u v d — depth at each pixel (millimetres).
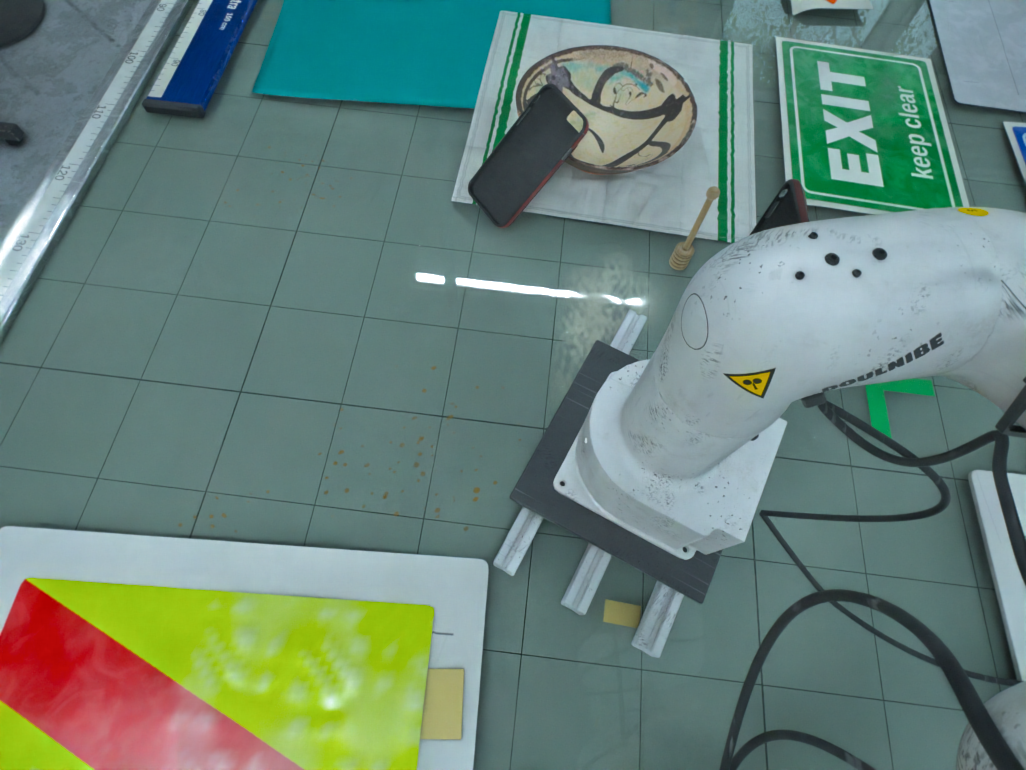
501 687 438
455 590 453
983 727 132
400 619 442
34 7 2045
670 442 337
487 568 461
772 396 249
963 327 227
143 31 719
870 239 226
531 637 454
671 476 384
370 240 610
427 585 454
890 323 222
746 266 227
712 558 448
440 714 416
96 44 2012
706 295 240
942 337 228
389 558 462
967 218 235
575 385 506
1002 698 138
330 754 404
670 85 634
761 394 248
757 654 279
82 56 1984
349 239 609
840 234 228
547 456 478
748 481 398
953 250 224
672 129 619
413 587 453
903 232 229
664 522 399
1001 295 225
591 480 437
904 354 231
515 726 428
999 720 133
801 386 241
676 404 301
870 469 524
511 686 439
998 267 224
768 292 220
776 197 489
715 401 269
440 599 450
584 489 462
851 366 232
